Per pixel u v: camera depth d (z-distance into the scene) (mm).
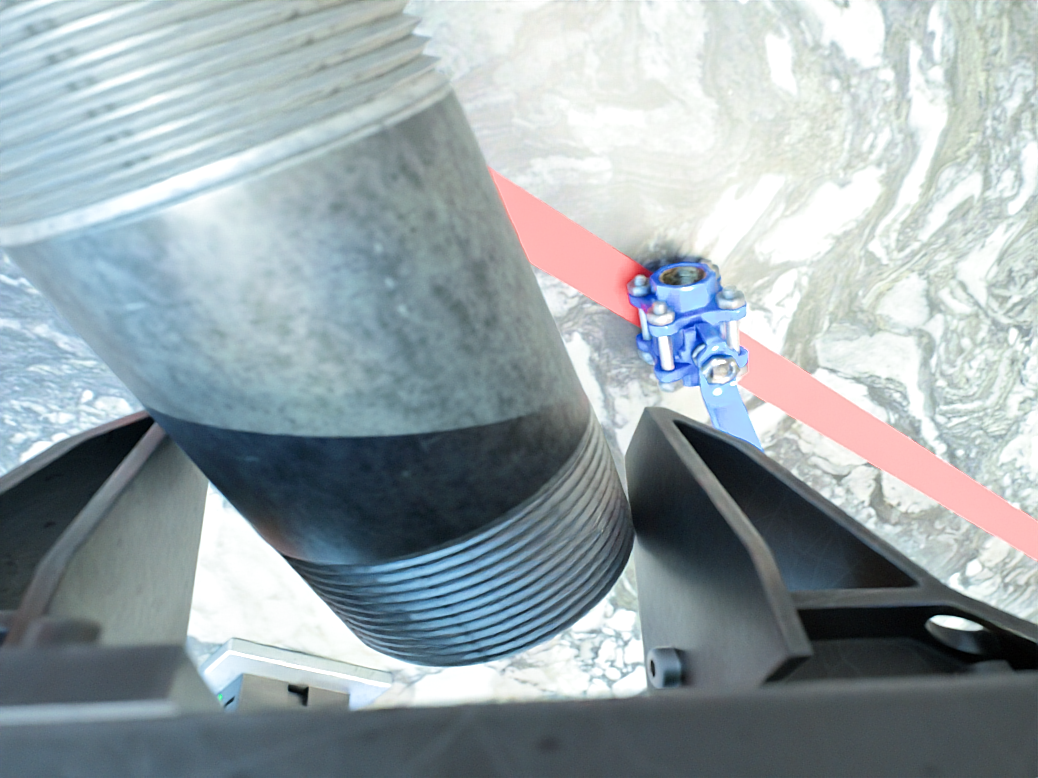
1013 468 517
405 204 67
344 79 61
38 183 59
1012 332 429
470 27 278
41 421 366
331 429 73
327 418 72
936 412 465
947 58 314
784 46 300
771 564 73
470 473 81
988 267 394
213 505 422
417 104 68
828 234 364
